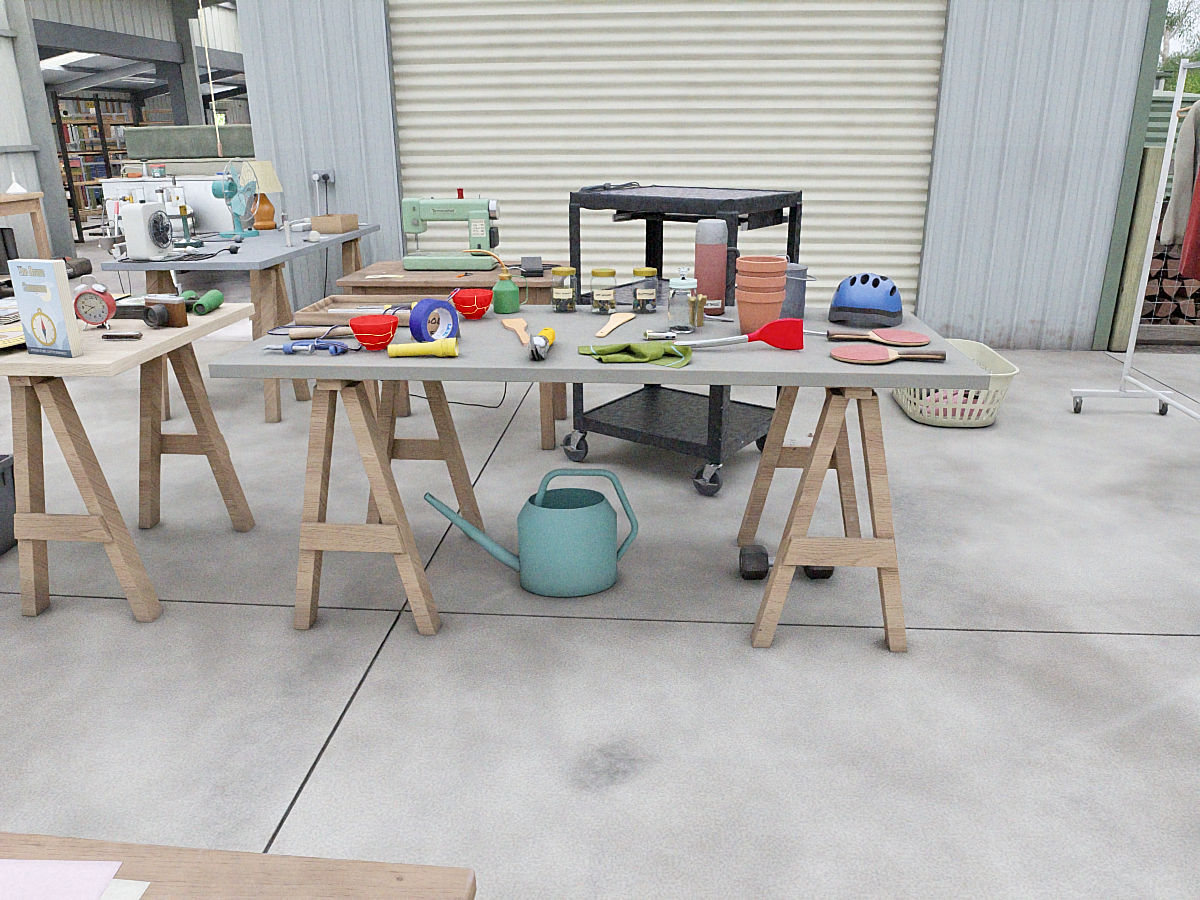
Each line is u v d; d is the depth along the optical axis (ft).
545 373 6.409
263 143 17.077
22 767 5.894
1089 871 5.011
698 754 6.051
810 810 5.530
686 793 5.689
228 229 21.953
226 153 23.571
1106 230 16.420
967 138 16.057
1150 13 14.987
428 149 17.181
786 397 8.491
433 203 11.584
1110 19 15.159
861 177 16.761
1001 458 11.497
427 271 11.790
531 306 8.663
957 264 16.805
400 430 12.731
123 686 6.801
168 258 12.468
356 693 6.769
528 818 5.486
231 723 6.377
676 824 5.430
